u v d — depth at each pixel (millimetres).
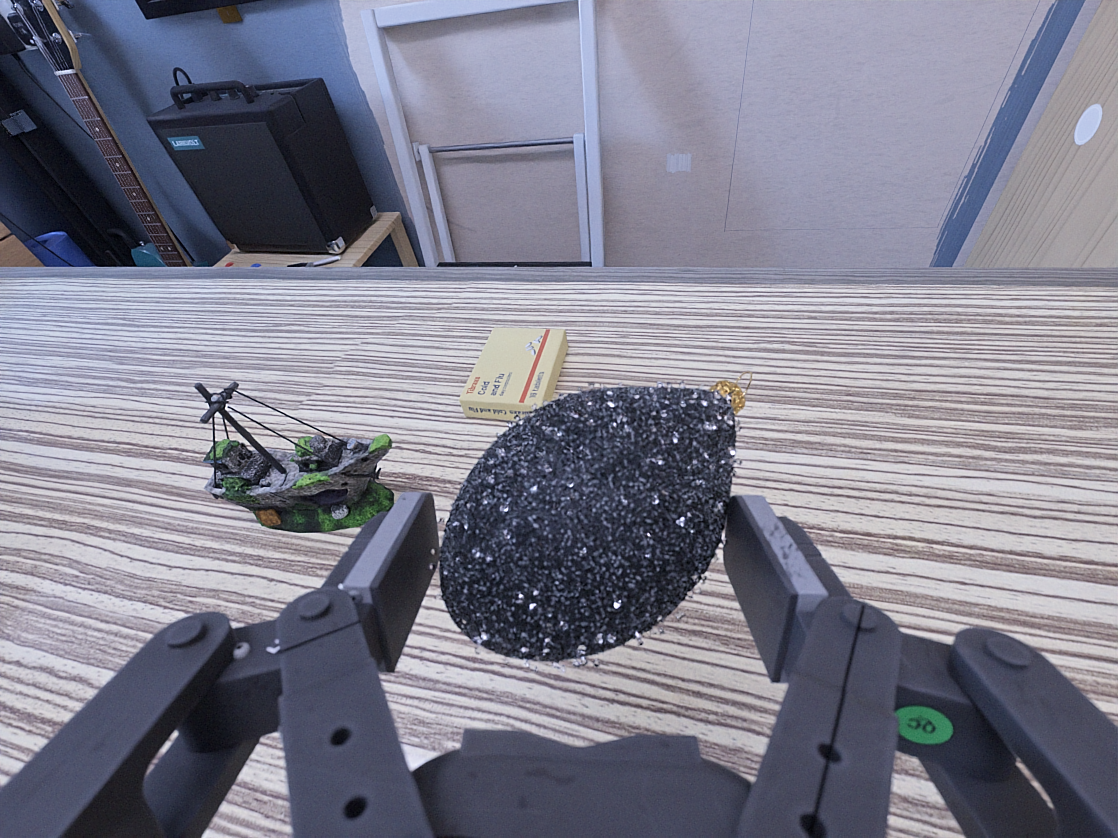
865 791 52
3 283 709
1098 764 59
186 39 916
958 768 77
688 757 63
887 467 314
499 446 119
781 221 921
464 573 108
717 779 60
